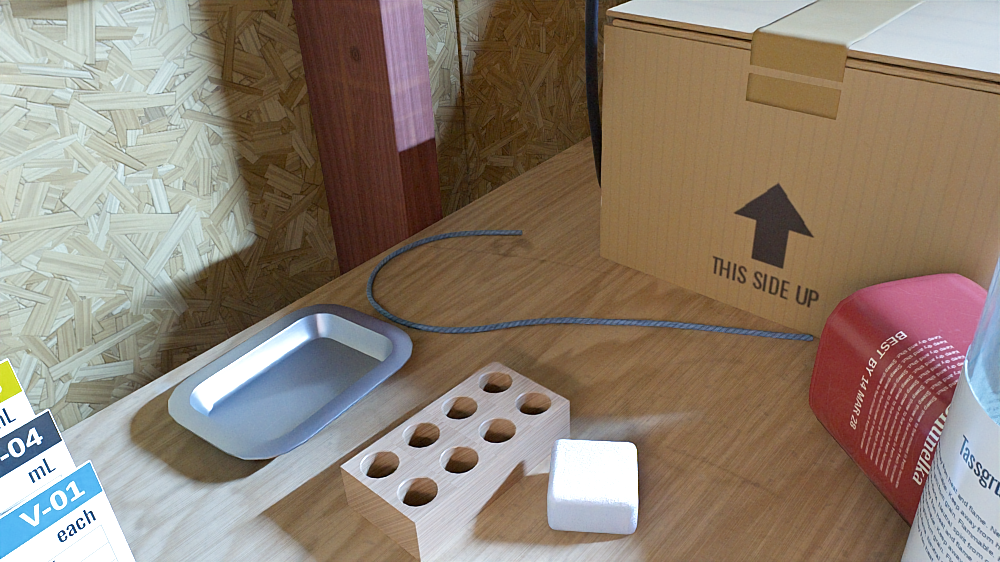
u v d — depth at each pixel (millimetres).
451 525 354
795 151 424
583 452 366
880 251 416
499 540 355
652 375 444
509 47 745
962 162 372
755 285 477
